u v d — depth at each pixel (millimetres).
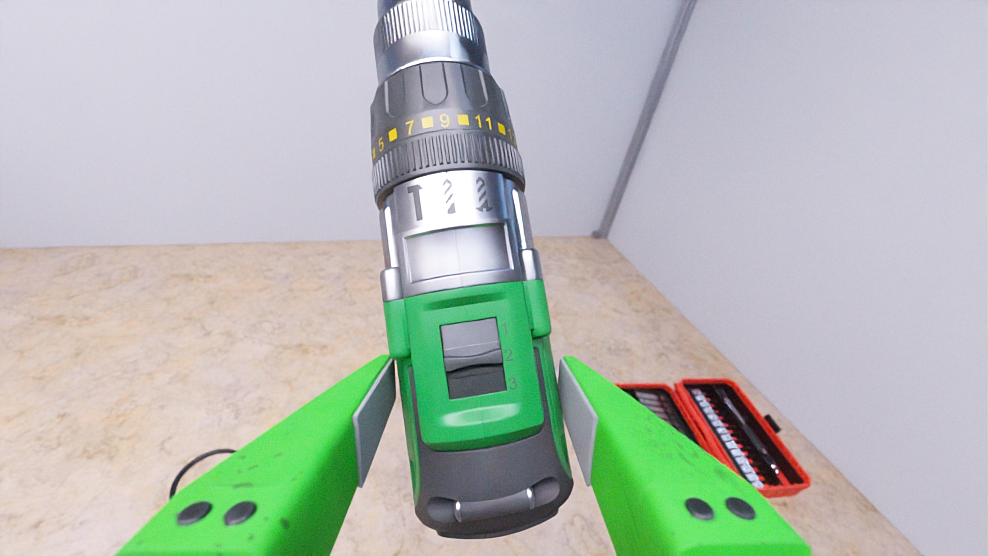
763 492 453
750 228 618
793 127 544
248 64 573
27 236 630
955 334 402
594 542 399
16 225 615
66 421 418
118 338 519
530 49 675
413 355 105
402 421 481
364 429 92
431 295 104
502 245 109
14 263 606
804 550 55
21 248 637
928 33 405
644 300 792
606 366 616
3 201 590
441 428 101
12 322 513
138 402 449
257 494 60
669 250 792
